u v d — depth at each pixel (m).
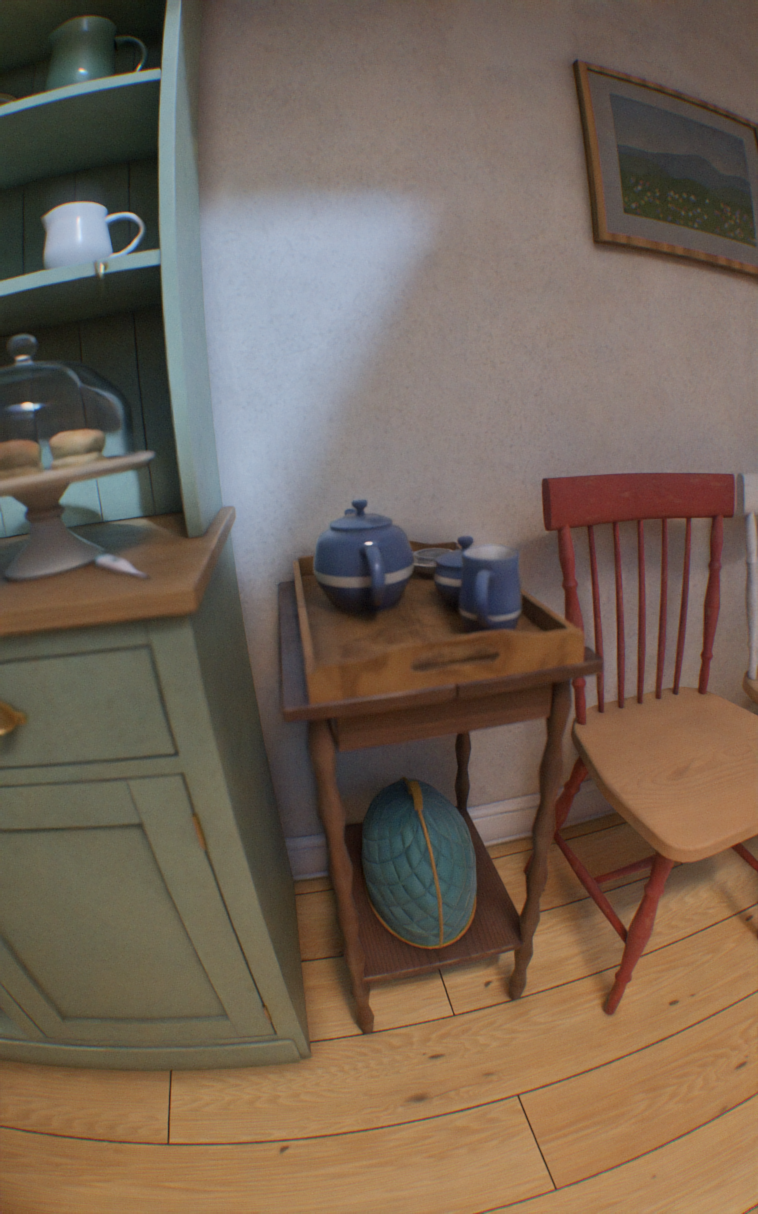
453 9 0.650
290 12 0.612
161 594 0.447
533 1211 0.460
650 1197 0.437
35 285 0.509
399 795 0.894
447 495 0.976
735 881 1.026
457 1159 0.565
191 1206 0.467
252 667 1.012
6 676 0.455
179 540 0.642
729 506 0.945
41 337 0.717
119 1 0.440
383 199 0.780
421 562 0.914
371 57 0.675
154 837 0.544
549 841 0.697
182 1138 0.585
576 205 0.833
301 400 0.873
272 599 0.977
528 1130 0.599
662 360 0.965
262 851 0.729
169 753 0.514
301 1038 0.729
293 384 0.862
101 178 0.648
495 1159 0.558
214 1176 0.526
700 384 0.997
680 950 0.889
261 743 0.977
